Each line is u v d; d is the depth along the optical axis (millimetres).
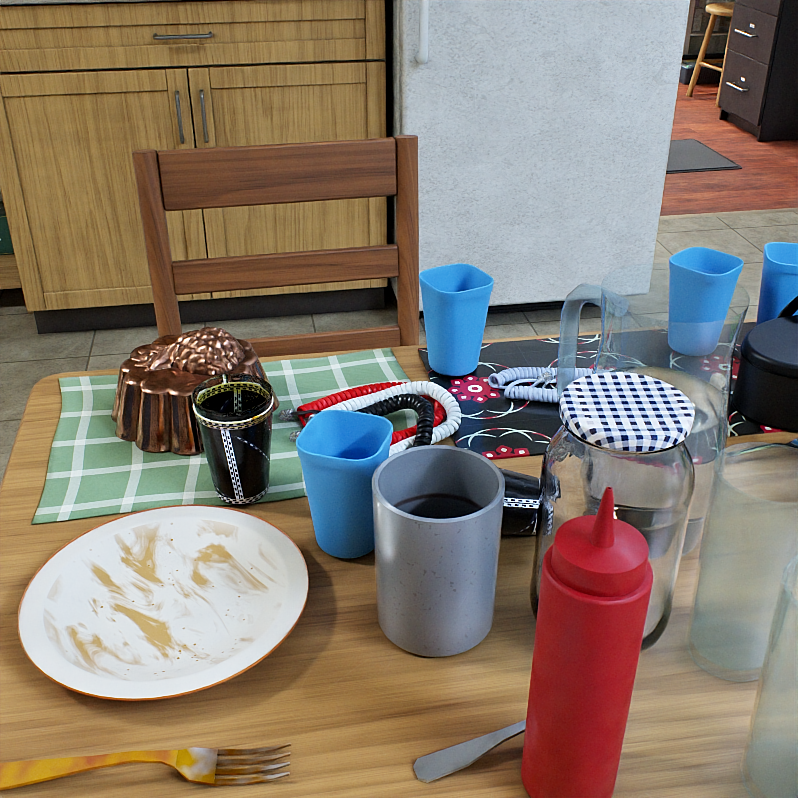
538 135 2451
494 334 2710
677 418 572
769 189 3792
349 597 704
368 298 2827
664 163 2548
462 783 567
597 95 2425
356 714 611
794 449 871
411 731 599
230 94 2402
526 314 2821
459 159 2448
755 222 3476
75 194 2462
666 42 2387
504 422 906
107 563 722
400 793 561
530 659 651
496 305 2684
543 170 2501
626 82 2421
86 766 563
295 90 2424
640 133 2495
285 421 909
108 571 717
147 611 683
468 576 617
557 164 2499
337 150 1241
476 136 2426
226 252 2602
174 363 883
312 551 748
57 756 583
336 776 571
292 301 2791
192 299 2653
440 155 2435
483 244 2578
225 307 2766
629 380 612
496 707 616
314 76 2409
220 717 609
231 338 903
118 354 2607
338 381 975
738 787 564
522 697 623
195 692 626
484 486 653
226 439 751
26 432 895
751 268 3114
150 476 832
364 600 701
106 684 609
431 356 978
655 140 2511
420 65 2315
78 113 2365
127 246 2553
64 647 641
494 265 2614
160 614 681
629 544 478
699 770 575
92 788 564
